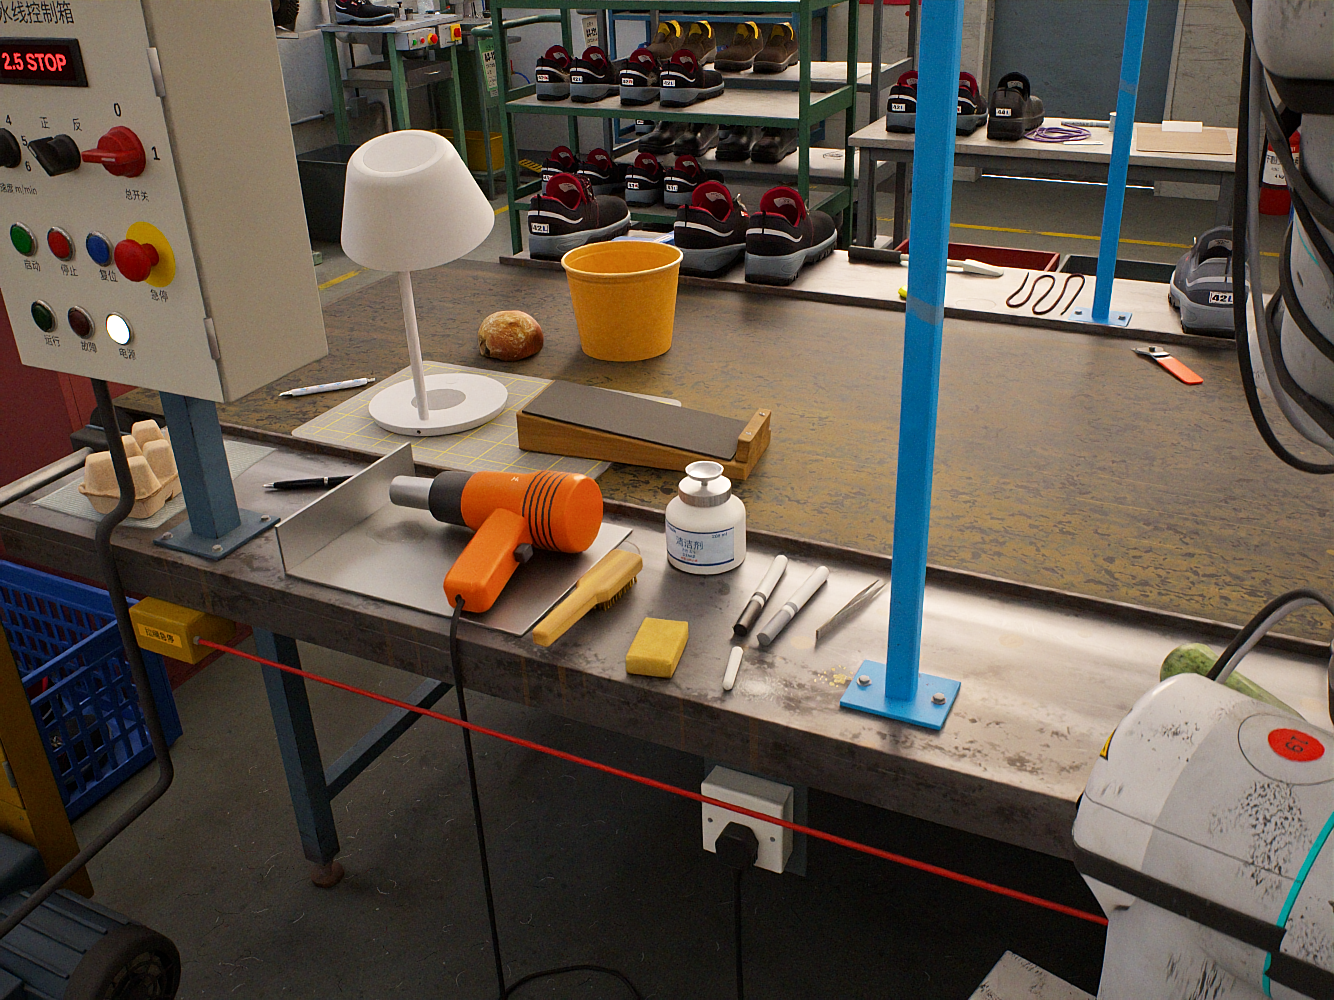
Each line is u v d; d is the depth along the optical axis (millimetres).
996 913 1824
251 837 2019
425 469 1506
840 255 2302
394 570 1293
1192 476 1439
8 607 2328
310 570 1298
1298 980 501
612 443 1502
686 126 4507
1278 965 507
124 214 1121
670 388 1734
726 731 1078
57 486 1511
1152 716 564
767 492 1436
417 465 1510
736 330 1944
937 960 1748
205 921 1856
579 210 2321
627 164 3938
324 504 1331
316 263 5053
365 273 4932
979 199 5707
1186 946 547
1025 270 2185
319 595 1259
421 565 1300
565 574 1274
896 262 2242
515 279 2229
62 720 2002
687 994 1710
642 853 1961
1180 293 1929
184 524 1399
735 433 1525
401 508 1420
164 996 1523
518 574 1277
